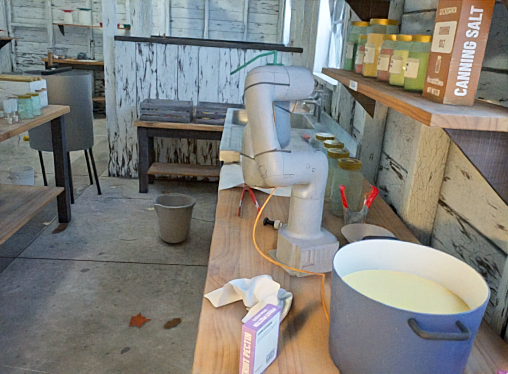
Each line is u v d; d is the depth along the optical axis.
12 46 7.148
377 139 2.017
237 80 4.146
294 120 3.145
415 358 0.673
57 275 2.643
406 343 0.667
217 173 4.078
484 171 0.869
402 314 0.652
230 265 1.097
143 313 2.346
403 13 1.881
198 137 3.916
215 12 7.167
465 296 0.798
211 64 4.094
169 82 4.135
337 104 2.557
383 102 1.032
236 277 1.045
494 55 1.170
